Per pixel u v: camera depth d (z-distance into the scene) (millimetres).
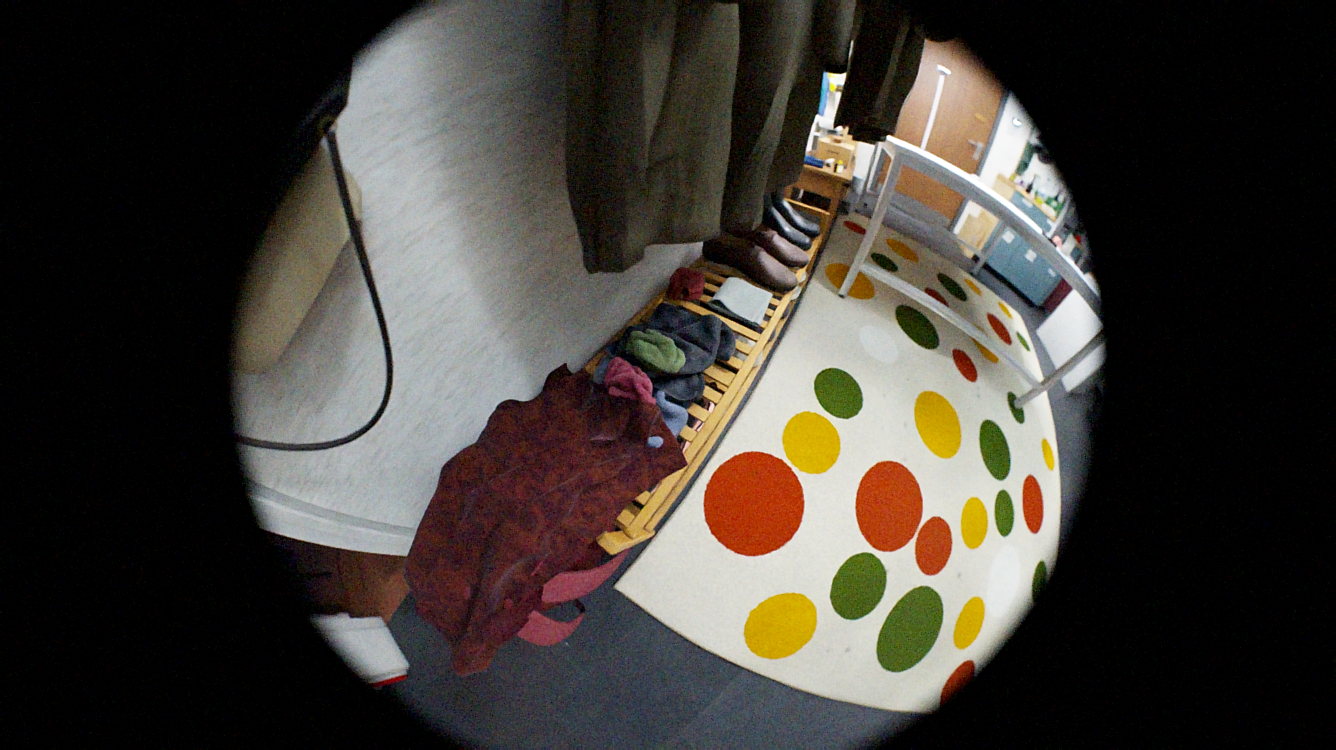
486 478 269
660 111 153
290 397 93
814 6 88
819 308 994
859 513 550
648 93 119
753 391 804
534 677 335
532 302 379
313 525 100
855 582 440
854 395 759
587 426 429
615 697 318
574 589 269
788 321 970
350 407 172
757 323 557
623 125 133
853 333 908
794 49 134
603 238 213
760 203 331
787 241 685
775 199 747
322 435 137
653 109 133
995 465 479
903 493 548
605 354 547
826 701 236
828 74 863
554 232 347
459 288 264
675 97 147
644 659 395
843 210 1517
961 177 349
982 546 343
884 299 1013
